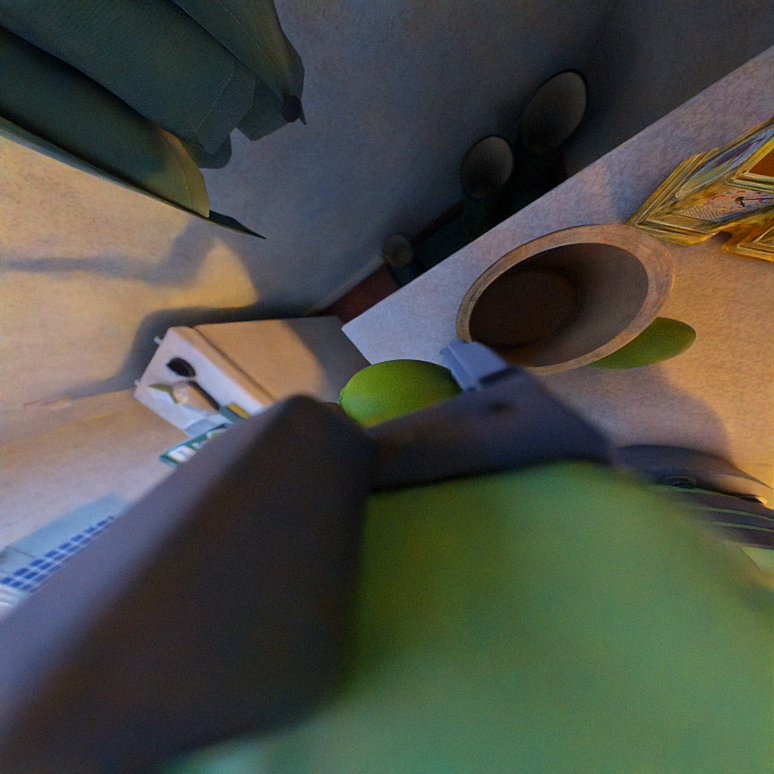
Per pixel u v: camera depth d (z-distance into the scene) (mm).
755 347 176
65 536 885
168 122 135
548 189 676
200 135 143
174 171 151
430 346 262
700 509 194
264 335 688
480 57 335
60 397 706
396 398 90
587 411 252
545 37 354
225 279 548
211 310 656
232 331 602
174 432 1306
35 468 902
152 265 406
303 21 220
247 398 561
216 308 658
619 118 446
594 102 474
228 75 129
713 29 290
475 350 64
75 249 318
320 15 221
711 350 186
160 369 607
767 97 116
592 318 162
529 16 314
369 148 392
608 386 229
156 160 143
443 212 780
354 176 436
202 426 693
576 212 161
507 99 437
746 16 264
